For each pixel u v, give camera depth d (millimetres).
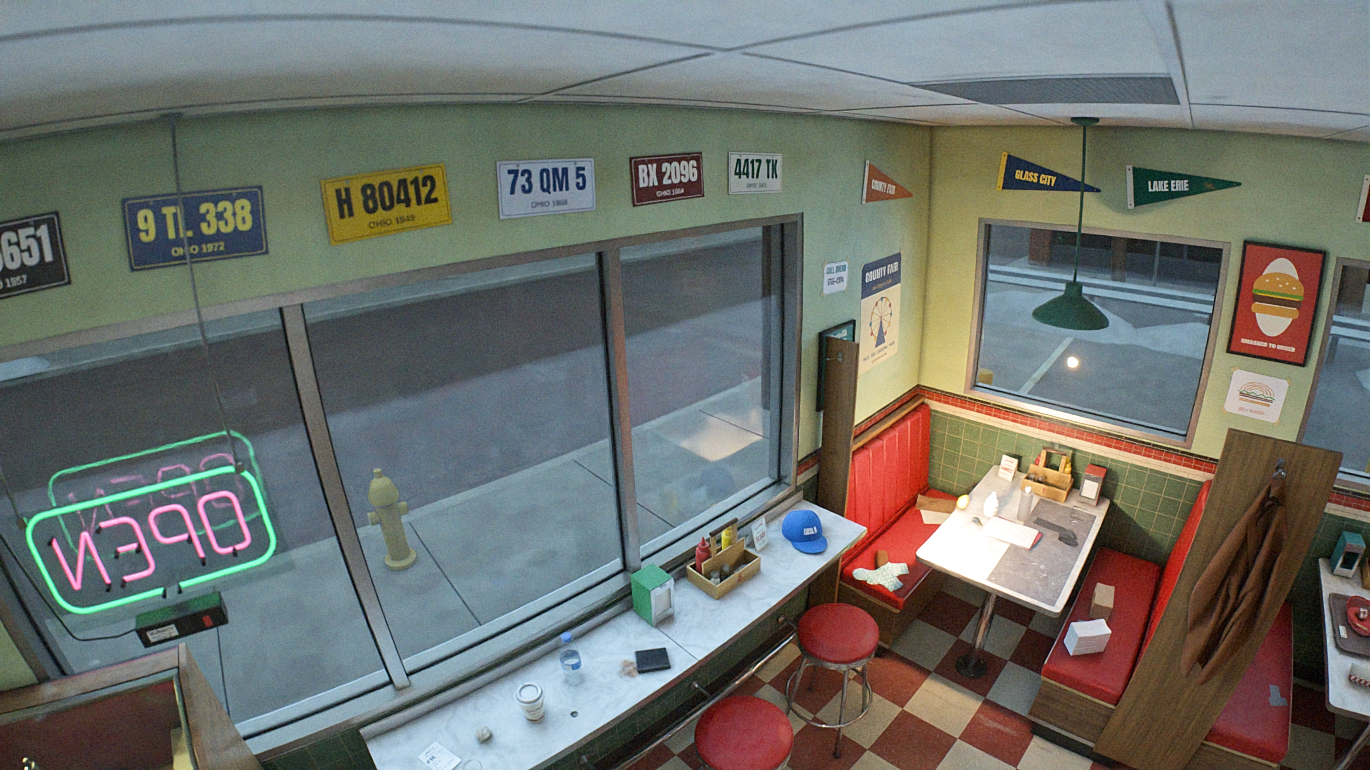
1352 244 1540
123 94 638
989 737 2015
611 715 1507
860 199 2623
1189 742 1398
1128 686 1619
